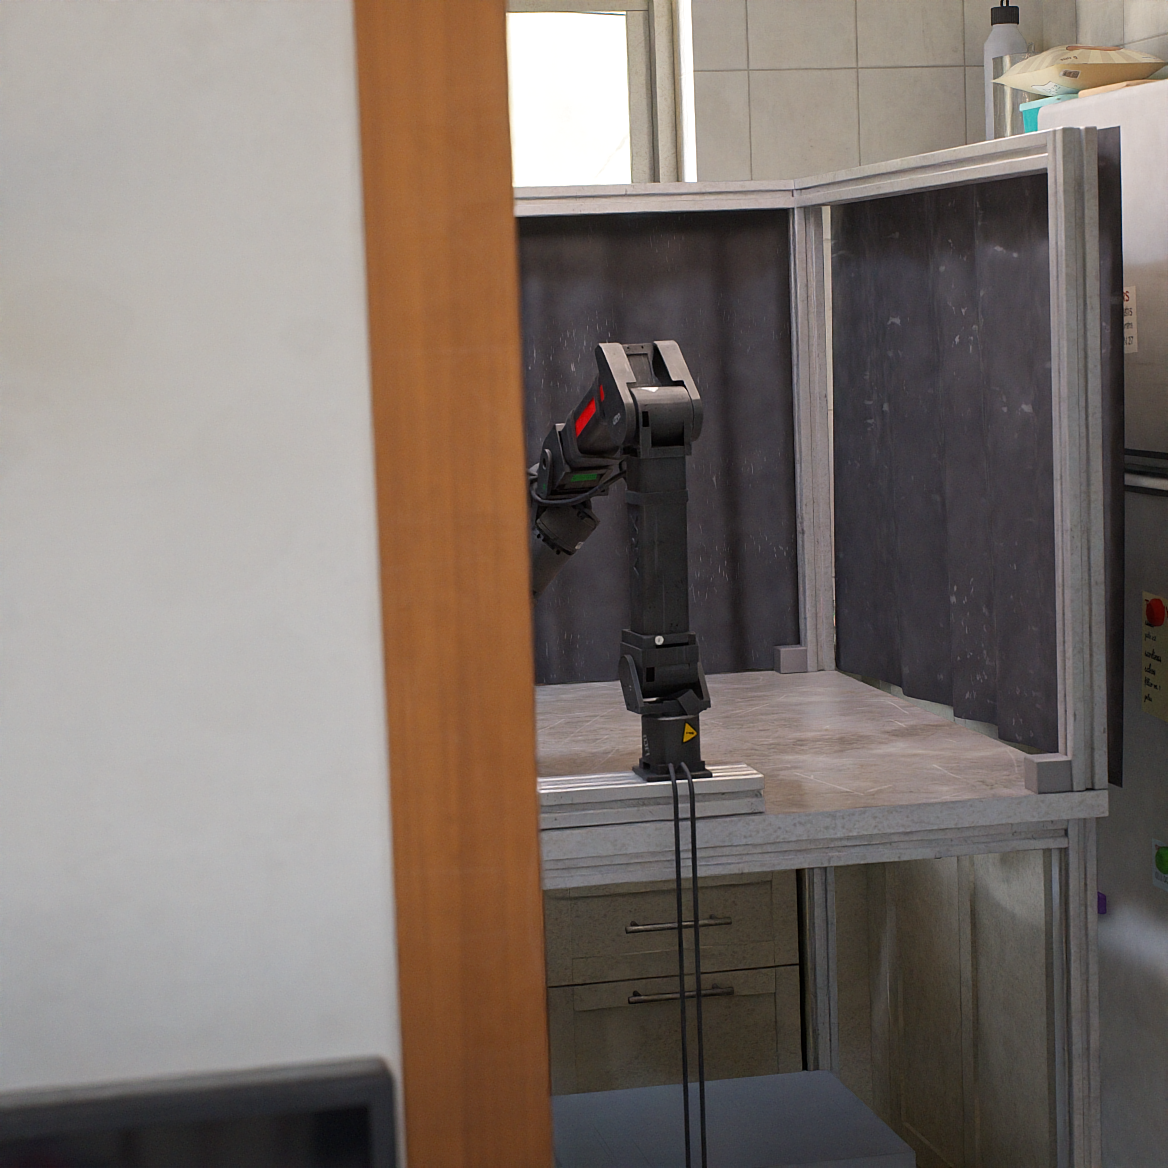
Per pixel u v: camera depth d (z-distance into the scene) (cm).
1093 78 415.3
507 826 104.5
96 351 100.0
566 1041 411.9
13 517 99.9
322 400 102.0
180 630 101.6
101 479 100.4
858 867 417.8
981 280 314.5
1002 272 308.0
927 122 470.2
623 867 272.2
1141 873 308.0
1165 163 290.5
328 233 101.4
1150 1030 308.1
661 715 273.1
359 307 101.9
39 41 98.4
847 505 372.2
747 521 379.8
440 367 102.2
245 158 100.5
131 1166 79.1
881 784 287.9
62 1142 78.6
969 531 326.6
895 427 349.2
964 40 470.3
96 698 101.2
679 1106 326.9
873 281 356.0
